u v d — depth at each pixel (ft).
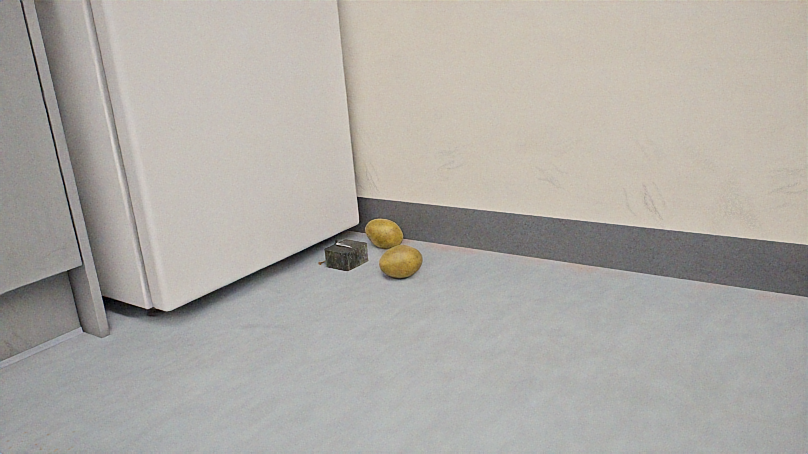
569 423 3.003
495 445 2.894
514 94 4.713
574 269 4.723
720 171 4.091
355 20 5.298
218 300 4.693
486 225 5.161
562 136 4.602
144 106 3.909
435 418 3.122
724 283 4.272
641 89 4.214
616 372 3.381
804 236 3.933
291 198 4.989
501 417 3.088
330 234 5.402
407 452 2.896
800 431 2.822
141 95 3.885
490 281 4.635
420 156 5.324
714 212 4.180
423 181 5.379
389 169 5.539
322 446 2.984
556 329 3.877
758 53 3.795
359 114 5.550
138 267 4.245
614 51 4.240
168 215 4.127
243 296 4.728
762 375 3.251
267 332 4.141
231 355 3.886
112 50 3.739
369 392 3.384
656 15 4.040
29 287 4.048
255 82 4.578
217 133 4.363
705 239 4.259
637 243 4.520
